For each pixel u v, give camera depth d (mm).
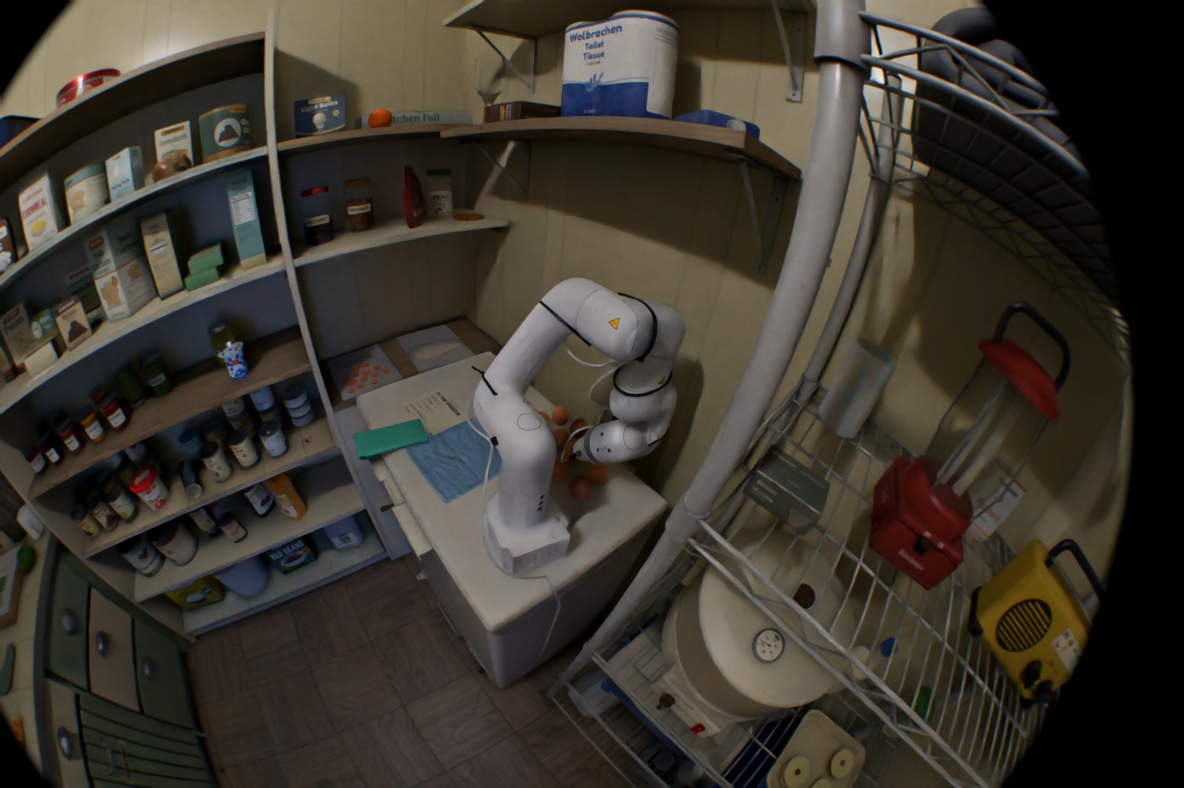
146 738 359
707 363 651
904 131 130
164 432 863
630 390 547
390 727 938
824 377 457
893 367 281
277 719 844
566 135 547
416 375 1054
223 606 1083
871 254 326
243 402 960
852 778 228
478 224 935
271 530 1100
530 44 623
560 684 831
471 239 1217
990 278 173
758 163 316
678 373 719
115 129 321
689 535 284
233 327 900
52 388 471
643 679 610
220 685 867
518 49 664
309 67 599
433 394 985
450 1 655
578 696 745
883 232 297
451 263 1283
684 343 681
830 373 445
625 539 667
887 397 367
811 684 304
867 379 305
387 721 955
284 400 1019
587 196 734
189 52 255
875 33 51
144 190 368
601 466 734
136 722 368
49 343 334
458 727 976
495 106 570
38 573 287
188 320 782
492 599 559
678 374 720
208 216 677
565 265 884
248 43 333
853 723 428
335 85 680
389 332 1287
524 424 484
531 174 847
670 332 477
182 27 270
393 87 780
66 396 525
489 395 536
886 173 238
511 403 515
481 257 1204
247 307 902
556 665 1198
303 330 798
